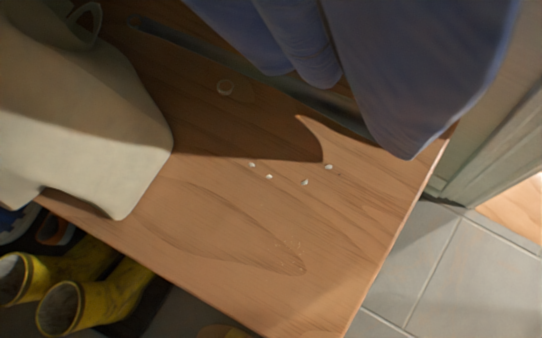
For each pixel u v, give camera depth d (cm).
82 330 91.9
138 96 45.0
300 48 32.7
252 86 51.6
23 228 93.8
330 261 47.8
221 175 49.6
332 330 46.4
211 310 92.5
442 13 16.3
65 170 40.8
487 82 17.9
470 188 80.3
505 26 14.2
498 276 93.4
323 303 46.9
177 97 51.4
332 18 23.4
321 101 49.9
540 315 91.8
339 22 23.1
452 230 95.3
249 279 47.5
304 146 50.2
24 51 37.1
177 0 53.7
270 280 47.4
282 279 47.4
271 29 31.7
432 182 91.4
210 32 52.9
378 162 49.8
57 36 42.9
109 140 43.1
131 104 43.8
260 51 38.4
